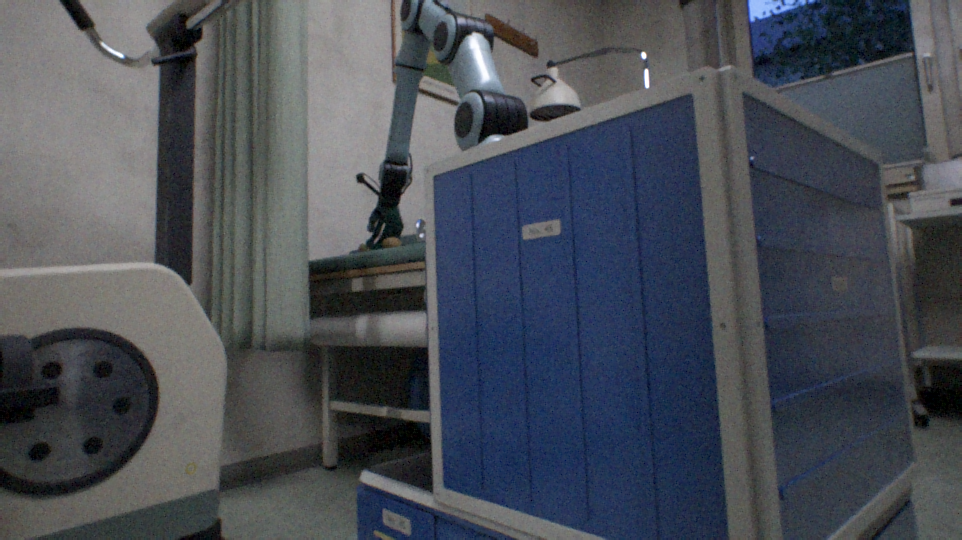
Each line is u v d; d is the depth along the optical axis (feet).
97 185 4.563
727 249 1.736
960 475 4.692
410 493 2.898
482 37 4.091
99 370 2.825
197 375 3.197
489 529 2.468
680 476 1.826
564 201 2.214
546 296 2.273
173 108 3.407
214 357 3.281
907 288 7.850
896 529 2.491
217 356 3.295
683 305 1.844
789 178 2.042
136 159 4.797
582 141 2.173
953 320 7.518
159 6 5.058
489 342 2.502
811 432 1.955
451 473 2.653
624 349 1.999
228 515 4.378
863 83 8.917
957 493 4.273
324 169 6.207
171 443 3.058
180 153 3.414
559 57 10.167
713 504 1.744
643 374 1.930
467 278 2.627
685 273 1.843
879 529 2.366
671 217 1.888
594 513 2.062
